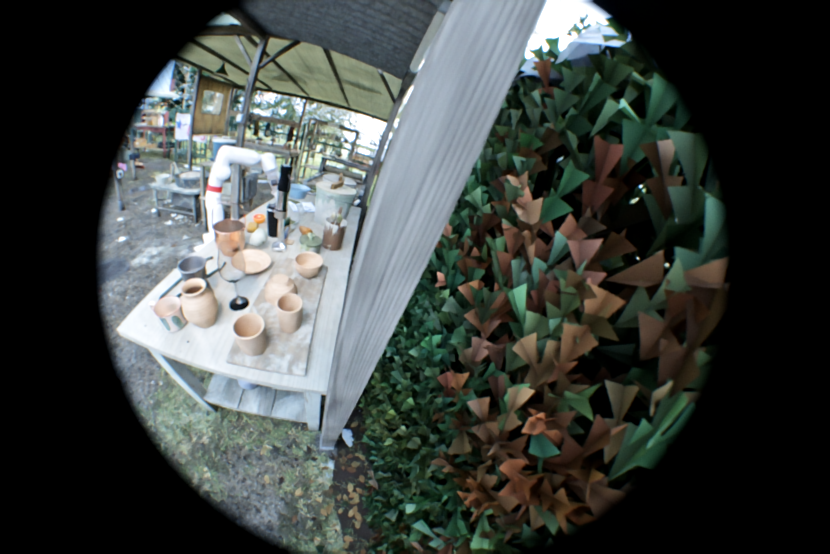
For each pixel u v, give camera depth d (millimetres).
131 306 630
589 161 187
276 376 398
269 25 672
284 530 323
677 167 95
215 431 530
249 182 1647
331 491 560
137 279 775
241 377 352
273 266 715
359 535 414
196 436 452
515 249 255
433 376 387
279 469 551
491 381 284
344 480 629
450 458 270
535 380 200
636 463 63
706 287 53
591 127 177
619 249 161
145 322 274
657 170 101
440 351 429
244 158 686
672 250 162
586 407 113
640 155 122
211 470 377
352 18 587
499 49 83
